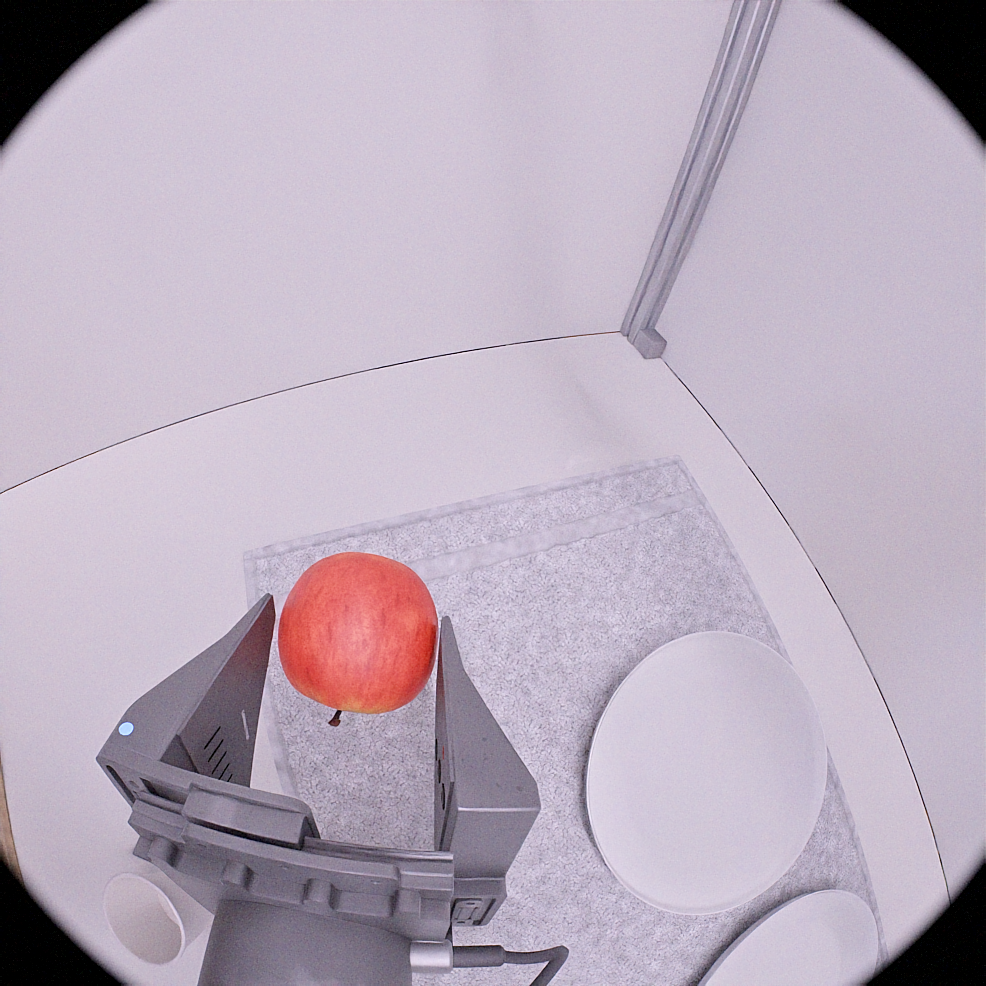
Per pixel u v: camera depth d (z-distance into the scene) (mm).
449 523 338
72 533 283
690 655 287
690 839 217
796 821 216
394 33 169
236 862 62
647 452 411
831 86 167
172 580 282
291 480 345
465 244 346
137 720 79
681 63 227
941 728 220
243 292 295
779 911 175
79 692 216
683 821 224
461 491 360
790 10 145
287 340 355
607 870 210
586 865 212
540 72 223
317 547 312
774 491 396
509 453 388
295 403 392
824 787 221
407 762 240
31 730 185
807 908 175
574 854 216
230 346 330
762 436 393
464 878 102
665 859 209
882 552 283
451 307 402
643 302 461
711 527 367
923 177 147
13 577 245
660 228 391
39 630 230
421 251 336
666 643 278
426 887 68
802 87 190
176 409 352
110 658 237
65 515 290
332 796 221
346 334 379
